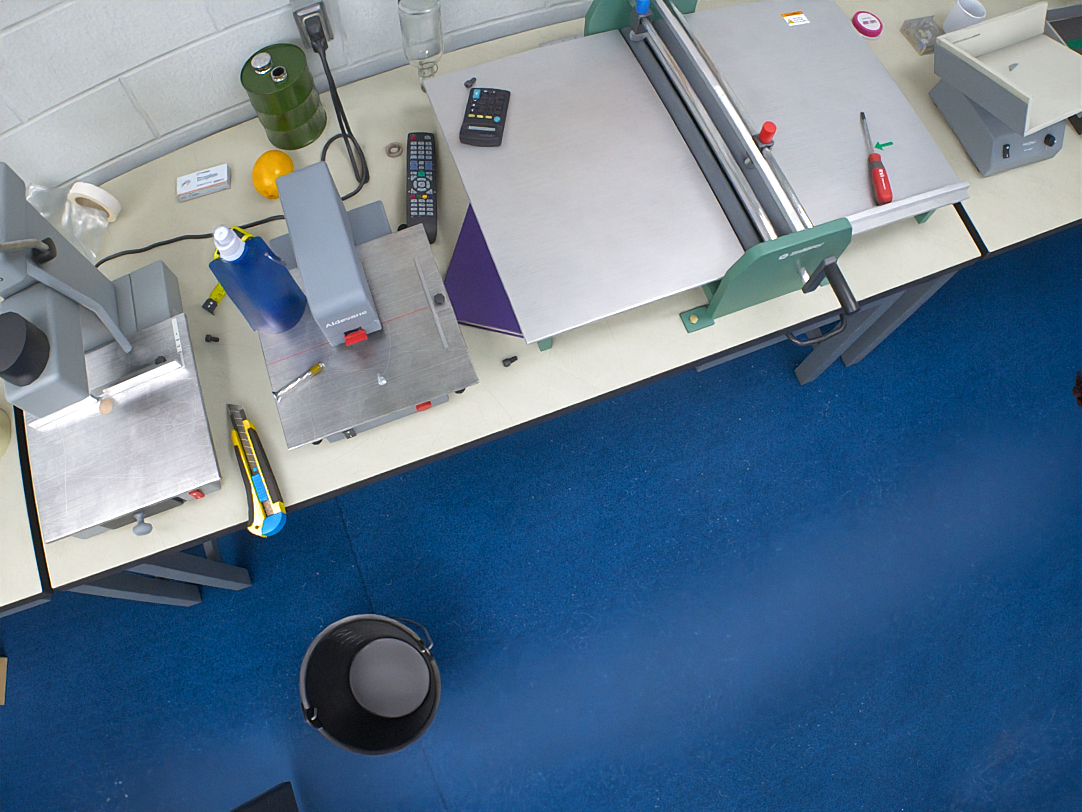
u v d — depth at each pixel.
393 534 1.982
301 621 1.910
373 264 1.171
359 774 1.793
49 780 1.740
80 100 1.124
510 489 2.020
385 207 1.295
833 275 1.050
